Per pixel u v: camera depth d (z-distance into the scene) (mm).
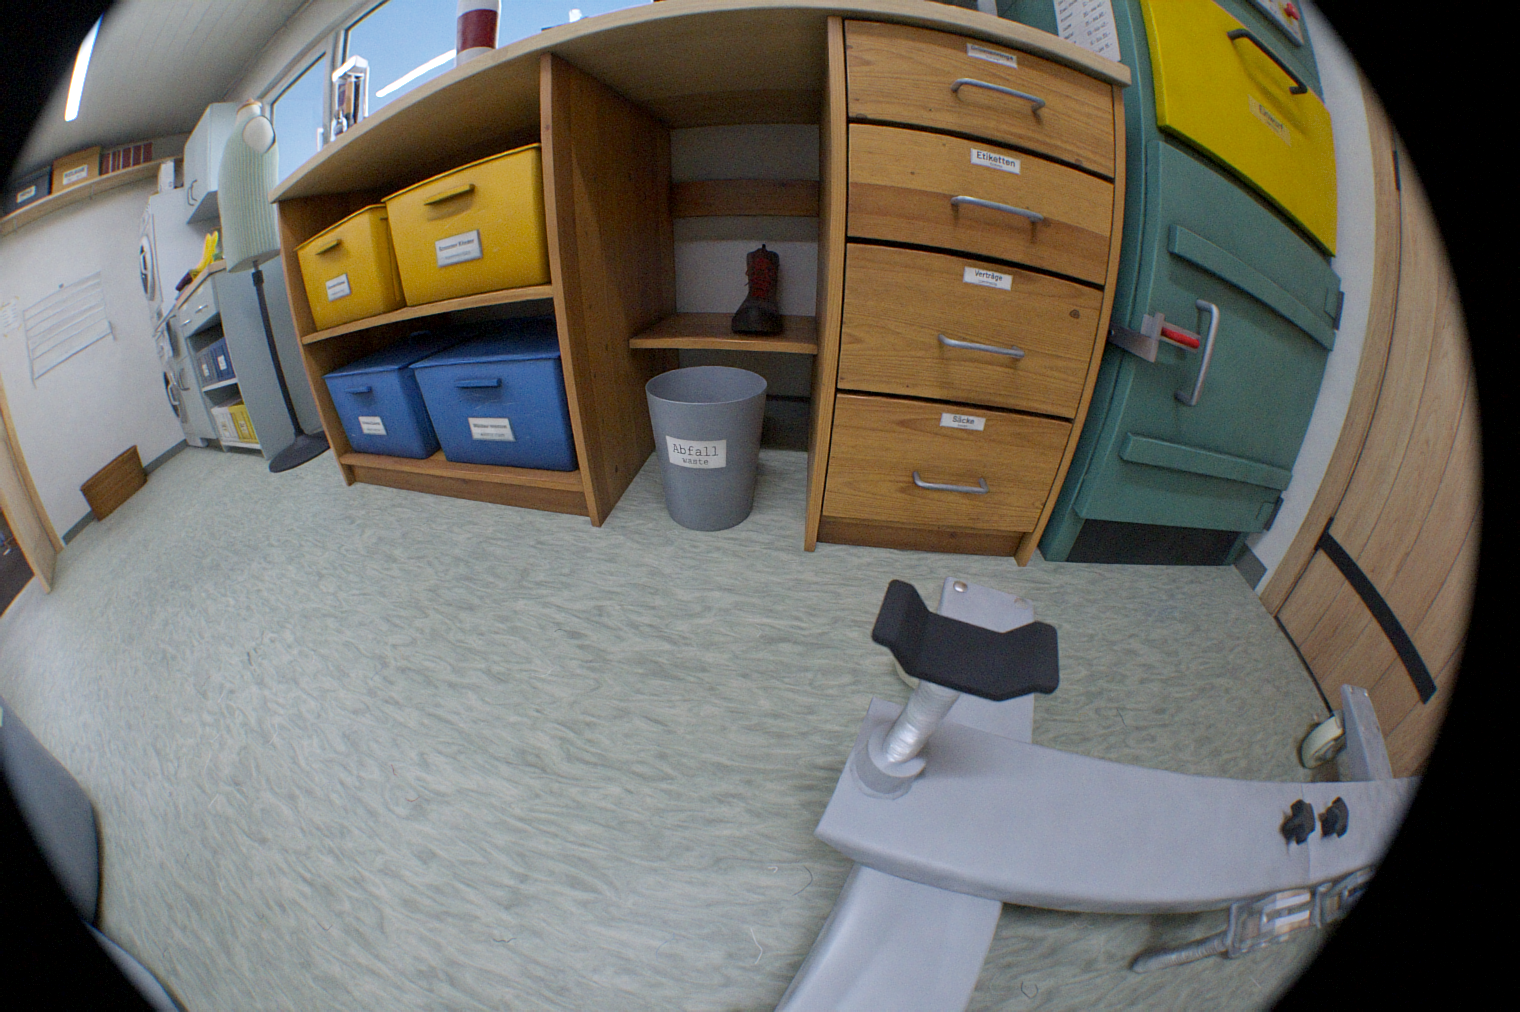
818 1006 132
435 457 927
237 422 1178
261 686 423
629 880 315
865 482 678
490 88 481
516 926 251
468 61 396
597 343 754
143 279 856
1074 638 533
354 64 632
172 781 189
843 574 719
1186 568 607
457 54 410
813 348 826
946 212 446
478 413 803
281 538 782
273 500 947
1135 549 633
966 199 403
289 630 542
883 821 219
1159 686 404
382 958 166
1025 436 573
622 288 824
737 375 850
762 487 970
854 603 659
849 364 587
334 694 456
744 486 804
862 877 217
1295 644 301
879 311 539
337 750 379
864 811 228
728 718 496
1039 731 414
